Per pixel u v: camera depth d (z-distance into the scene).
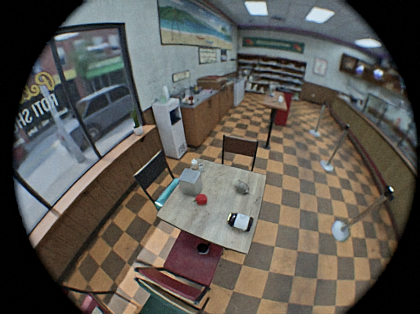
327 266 0.957
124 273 1.010
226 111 3.830
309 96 5.320
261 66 5.431
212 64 3.463
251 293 0.919
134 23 1.085
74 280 0.746
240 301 0.865
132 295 0.837
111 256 1.132
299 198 1.752
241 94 4.776
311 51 3.999
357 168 2.073
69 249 0.880
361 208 1.393
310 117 4.024
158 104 1.876
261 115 3.954
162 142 2.372
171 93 2.326
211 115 2.896
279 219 1.548
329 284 0.792
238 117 3.829
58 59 0.565
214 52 3.322
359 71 2.476
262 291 0.919
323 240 1.213
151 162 1.236
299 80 5.082
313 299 0.727
